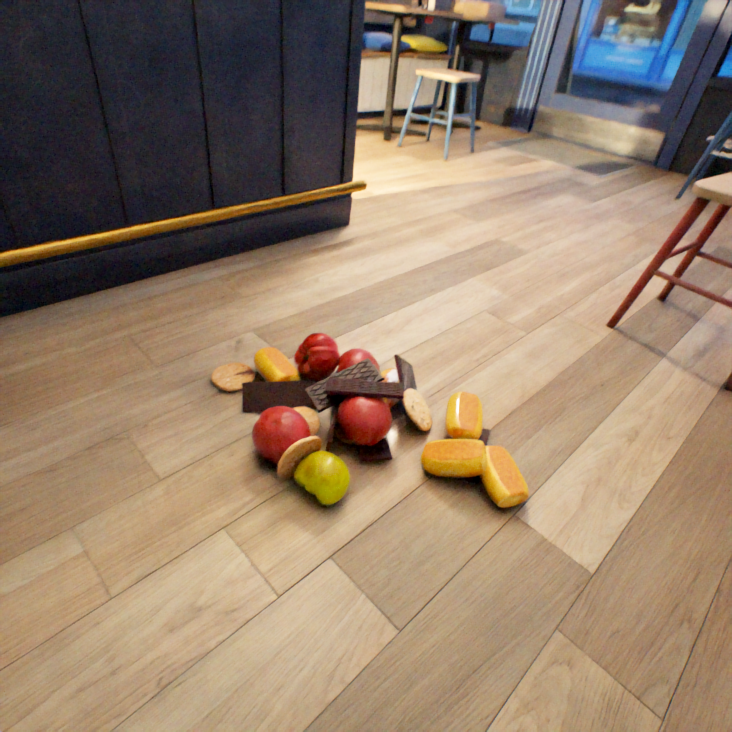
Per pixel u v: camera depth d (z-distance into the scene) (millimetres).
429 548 824
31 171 1126
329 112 1627
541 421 1114
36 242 1200
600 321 1523
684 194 2905
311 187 1733
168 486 873
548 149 3543
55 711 594
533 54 3724
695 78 3086
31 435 935
